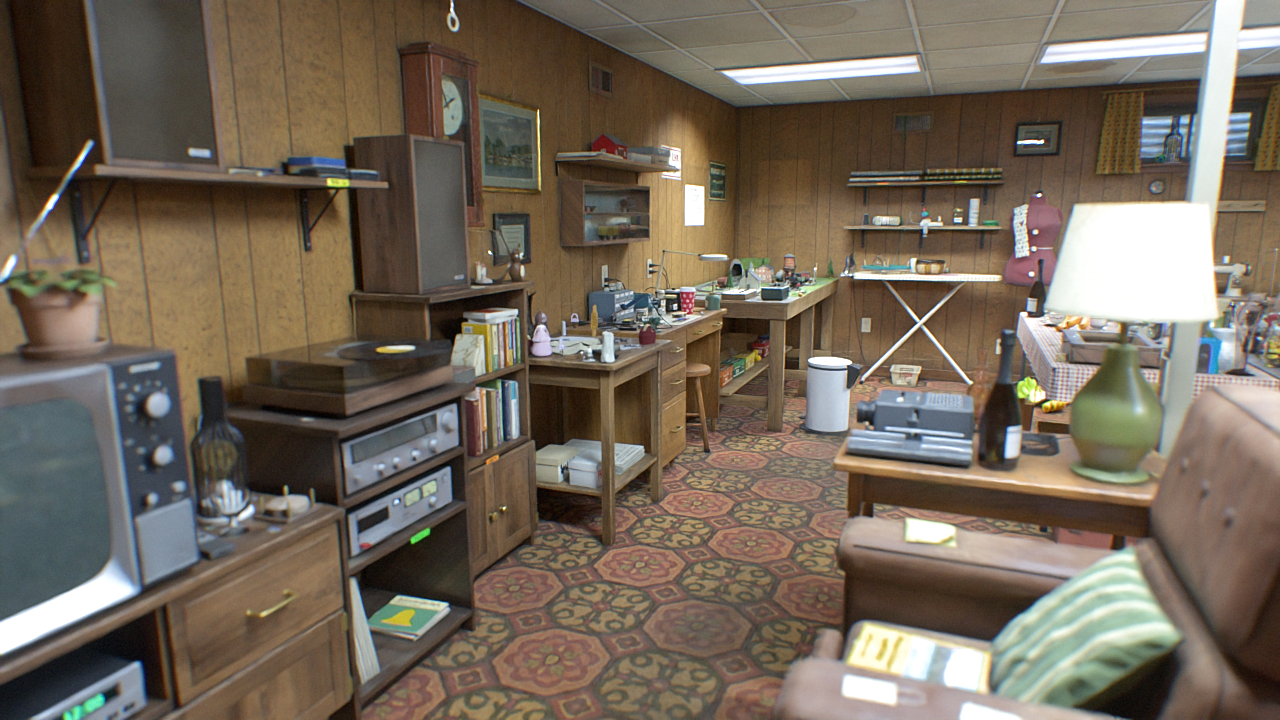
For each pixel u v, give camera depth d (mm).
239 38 2033
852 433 1941
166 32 1609
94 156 1520
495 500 2764
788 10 3423
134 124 1560
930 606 1592
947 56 4424
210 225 1992
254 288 2131
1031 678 1220
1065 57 4413
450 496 2319
